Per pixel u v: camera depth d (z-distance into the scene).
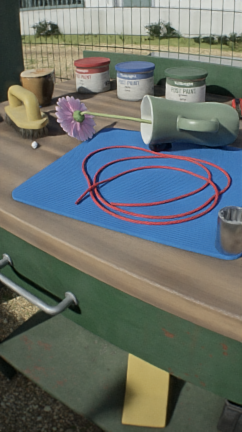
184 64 0.949
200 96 0.808
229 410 0.679
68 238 0.408
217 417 0.783
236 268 0.363
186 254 0.385
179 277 0.353
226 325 0.316
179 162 0.573
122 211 0.446
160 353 0.419
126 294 0.401
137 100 0.876
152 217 0.435
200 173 0.540
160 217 0.435
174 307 0.344
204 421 0.774
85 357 0.959
